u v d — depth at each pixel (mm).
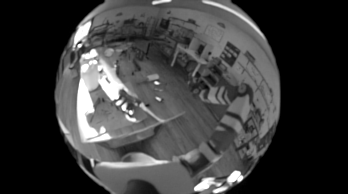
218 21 1536
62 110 571
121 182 86
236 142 1473
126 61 985
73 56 117
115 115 544
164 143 1320
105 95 611
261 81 1092
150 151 1166
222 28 1580
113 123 502
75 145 467
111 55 1004
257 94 1290
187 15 2312
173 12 2748
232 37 1469
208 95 417
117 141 901
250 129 1377
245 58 1398
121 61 961
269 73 694
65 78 1066
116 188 51
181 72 2852
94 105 503
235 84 1553
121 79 775
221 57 2027
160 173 148
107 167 113
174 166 174
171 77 2511
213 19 1631
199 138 1531
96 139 371
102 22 2136
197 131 1628
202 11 1718
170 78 2467
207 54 2216
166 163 188
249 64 1344
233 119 214
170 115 686
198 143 1454
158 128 1010
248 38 984
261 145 679
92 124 421
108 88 661
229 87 313
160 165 177
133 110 568
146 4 2321
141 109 645
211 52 2045
